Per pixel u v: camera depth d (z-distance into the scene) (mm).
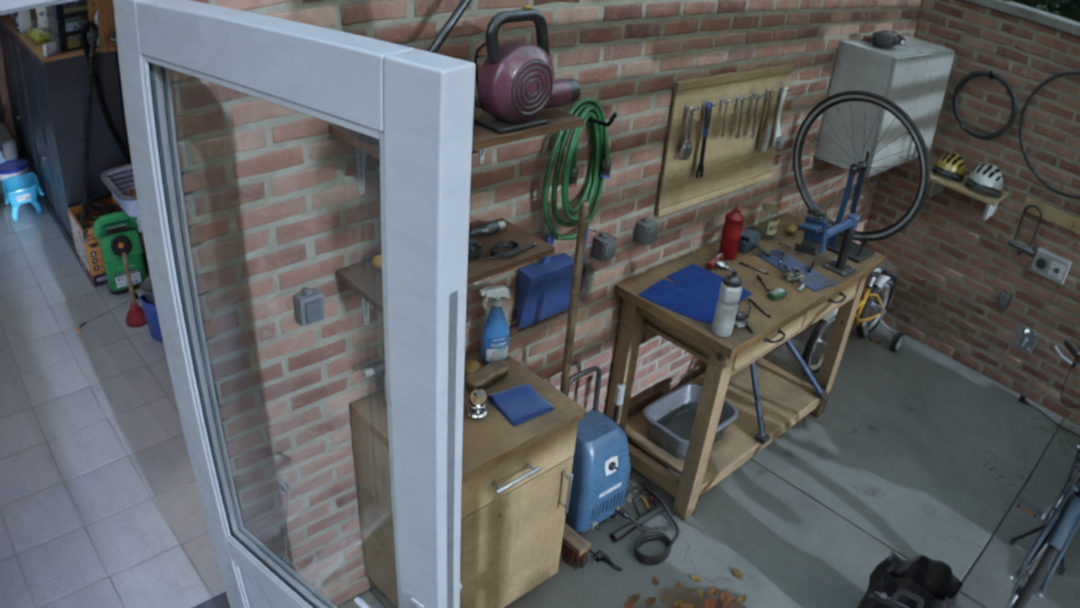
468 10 2000
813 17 3181
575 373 3084
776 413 3597
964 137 3978
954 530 3195
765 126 3175
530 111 1898
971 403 4037
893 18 3732
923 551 3085
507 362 2474
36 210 5224
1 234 4873
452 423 1208
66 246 4786
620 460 2998
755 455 3578
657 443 3341
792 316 2917
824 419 3844
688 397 3539
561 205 2596
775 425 3519
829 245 3421
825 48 3366
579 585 2869
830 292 3096
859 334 4461
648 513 3167
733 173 3218
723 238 3217
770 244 3417
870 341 4521
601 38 2375
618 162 2699
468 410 2312
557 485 2510
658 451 3316
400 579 1455
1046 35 3452
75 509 2904
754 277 3134
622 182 2761
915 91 3533
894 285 4540
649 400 3607
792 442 3675
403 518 1353
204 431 1812
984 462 3606
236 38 1133
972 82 3842
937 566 2589
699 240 3299
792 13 3060
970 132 3899
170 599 2608
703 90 2824
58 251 4721
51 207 5109
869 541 3130
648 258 3085
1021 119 3664
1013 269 3984
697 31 2689
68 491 2983
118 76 4435
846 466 3543
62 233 4902
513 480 2256
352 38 1029
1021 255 3926
